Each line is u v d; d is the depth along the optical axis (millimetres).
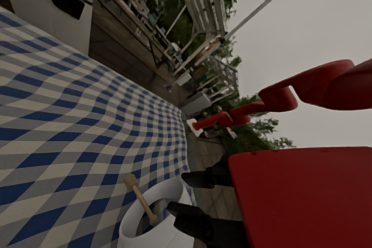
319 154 56
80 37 707
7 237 82
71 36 675
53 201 107
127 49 1012
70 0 523
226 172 82
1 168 95
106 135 186
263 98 329
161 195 163
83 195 125
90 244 110
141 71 1749
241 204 50
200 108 2120
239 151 3269
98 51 1140
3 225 83
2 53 139
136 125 257
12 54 146
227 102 4748
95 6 1745
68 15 579
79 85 199
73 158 136
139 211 130
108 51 1296
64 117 153
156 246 76
